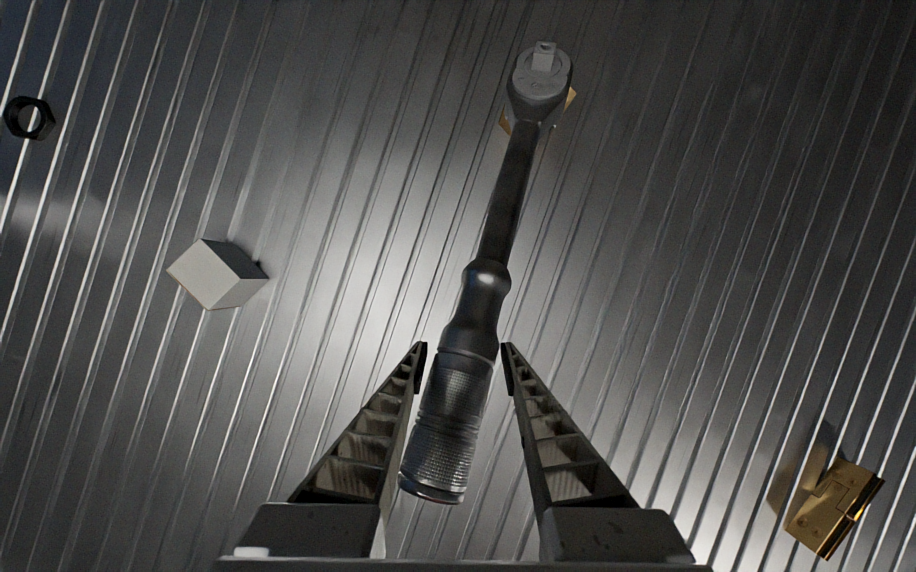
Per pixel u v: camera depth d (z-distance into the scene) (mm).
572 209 437
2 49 402
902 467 477
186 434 429
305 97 419
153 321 422
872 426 466
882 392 467
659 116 436
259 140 419
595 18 428
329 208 425
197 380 427
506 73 438
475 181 431
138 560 434
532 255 449
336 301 442
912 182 453
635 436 453
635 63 433
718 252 447
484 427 444
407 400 112
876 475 426
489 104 427
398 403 113
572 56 441
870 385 463
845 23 441
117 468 428
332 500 78
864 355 461
